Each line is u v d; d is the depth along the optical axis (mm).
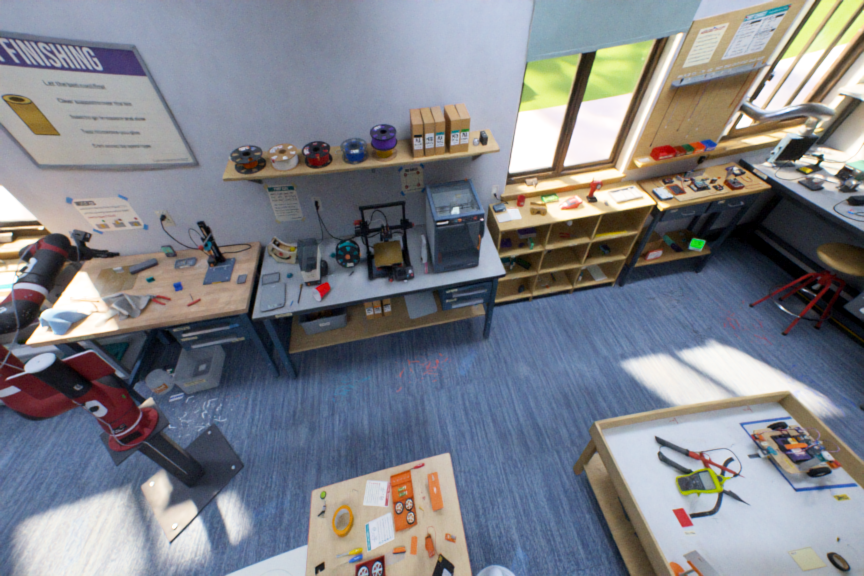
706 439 2343
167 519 2543
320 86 2342
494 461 2730
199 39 2110
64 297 2581
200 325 2595
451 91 2530
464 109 2484
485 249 2986
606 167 3395
